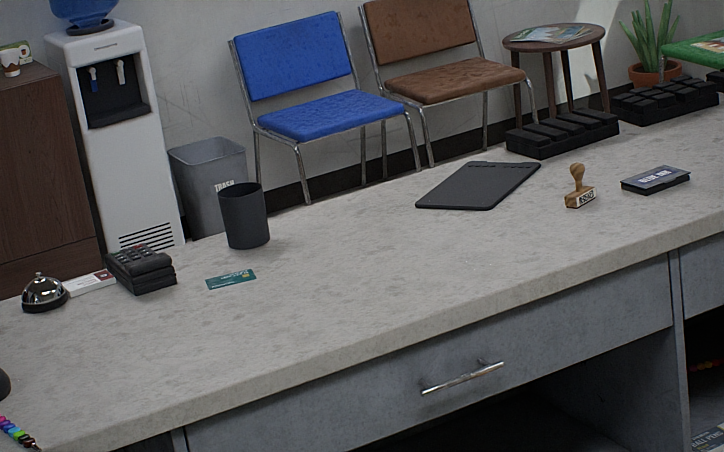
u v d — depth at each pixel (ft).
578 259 7.706
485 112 20.528
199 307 7.905
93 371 7.297
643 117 9.726
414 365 7.435
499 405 9.927
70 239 17.019
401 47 19.651
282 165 19.747
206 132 19.123
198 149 18.970
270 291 7.967
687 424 8.427
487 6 20.600
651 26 21.384
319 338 7.257
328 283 7.945
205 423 6.967
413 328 7.297
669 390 8.428
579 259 7.704
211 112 19.086
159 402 6.832
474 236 8.281
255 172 19.589
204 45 18.810
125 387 7.053
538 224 8.302
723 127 9.483
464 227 8.446
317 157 19.959
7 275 16.769
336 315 7.503
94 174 17.326
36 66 17.154
